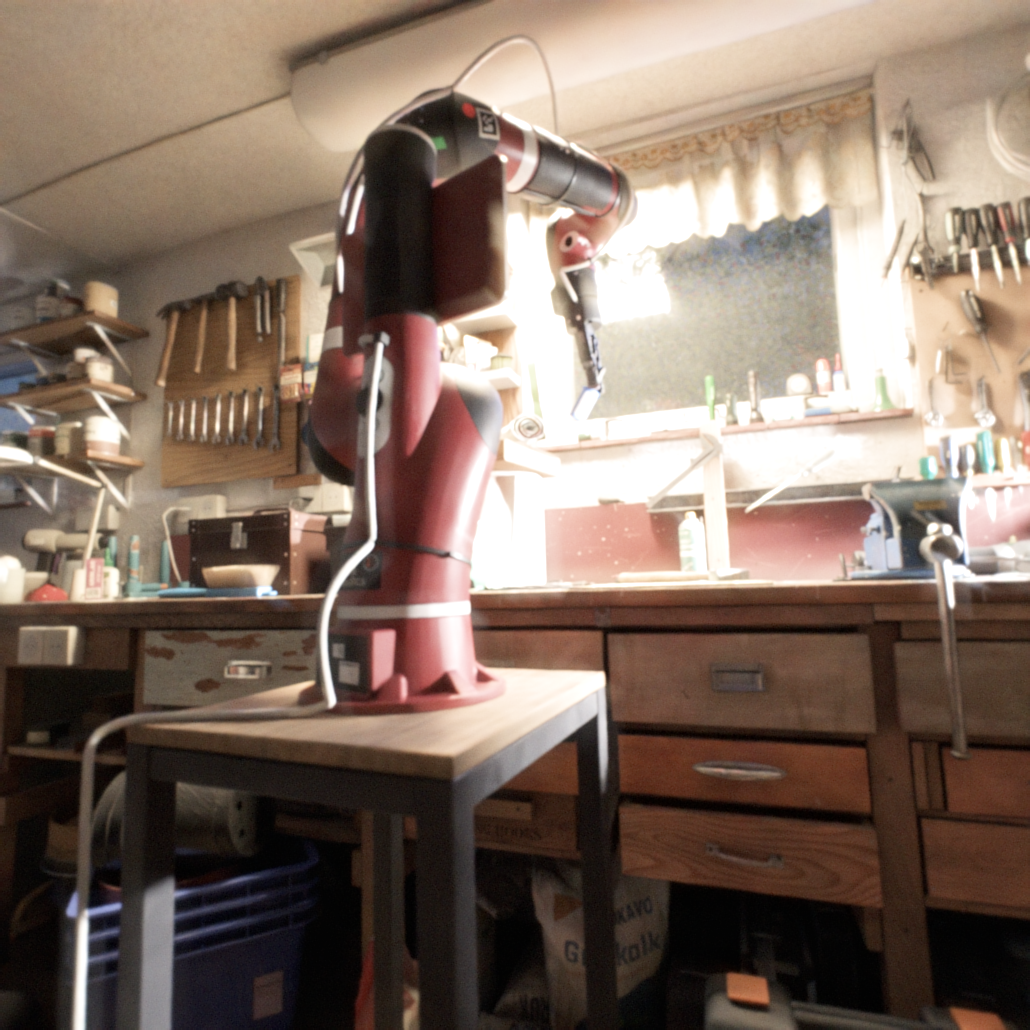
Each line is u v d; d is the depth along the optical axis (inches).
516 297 69.11
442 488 23.64
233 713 20.44
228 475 80.36
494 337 69.59
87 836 19.16
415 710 20.78
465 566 24.29
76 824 61.14
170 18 54.01
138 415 88.23
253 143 69.37
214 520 57.48
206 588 57.24
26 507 94.57
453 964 15.02
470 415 25.28
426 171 26.17
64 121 65.30
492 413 26.19
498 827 41.82
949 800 33.45
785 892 34.15
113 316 84.83
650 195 67.00
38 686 71.71
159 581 84.00
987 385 52.88
